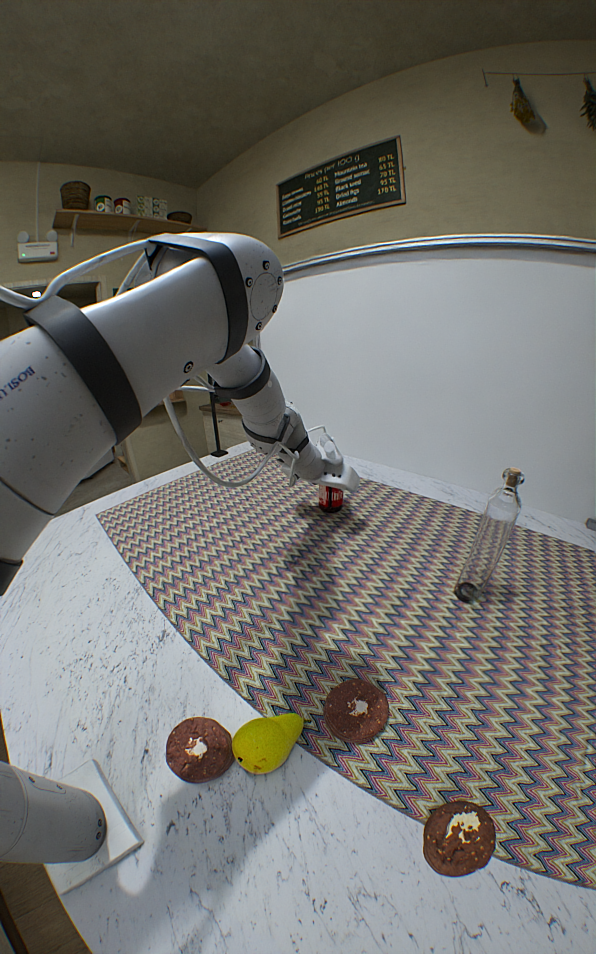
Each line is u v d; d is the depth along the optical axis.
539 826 0.103
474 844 0.109
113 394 0.108
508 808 0.137
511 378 0.643
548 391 0.579
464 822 0.134
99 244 1.426
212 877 0.111
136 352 0.112
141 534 0.692
